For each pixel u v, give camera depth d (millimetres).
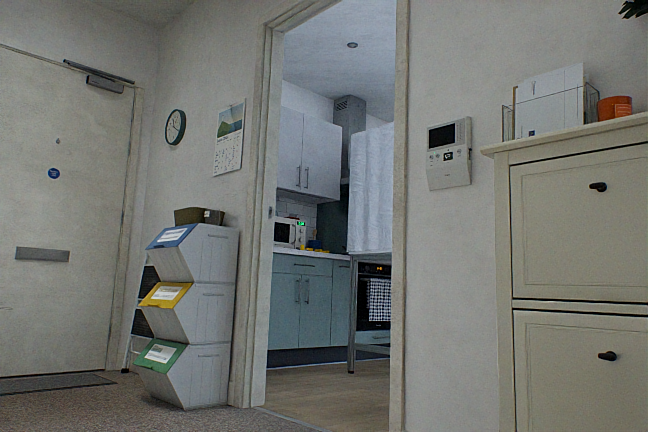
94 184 3503
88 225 3452
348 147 4942
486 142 1676
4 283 3094
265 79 2761
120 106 3679
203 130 3192
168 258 2589
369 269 4499
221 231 2615
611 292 1160
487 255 1617
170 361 2405
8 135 3181
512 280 1344
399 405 1769
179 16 3713
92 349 3399
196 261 2503
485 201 1649
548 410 1226
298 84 4858
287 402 2642
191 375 2430
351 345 3725
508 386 1304
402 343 1799
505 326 1331
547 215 1291
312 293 4008
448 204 1753
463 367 1626
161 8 3649
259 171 2676
